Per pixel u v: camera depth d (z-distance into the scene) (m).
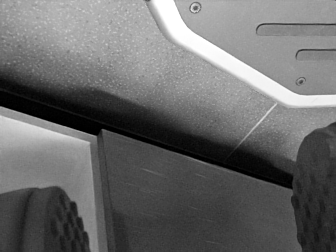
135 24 0.588
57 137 0.567
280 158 0.848
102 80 0.644
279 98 0.376
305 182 0.077
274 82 0.362
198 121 0.738
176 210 0.554
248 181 0.701
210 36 0.318
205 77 0.673
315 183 0.073
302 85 0.368
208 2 0.298
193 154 0.793
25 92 0.636
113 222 0.481
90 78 0.638
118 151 0.570
